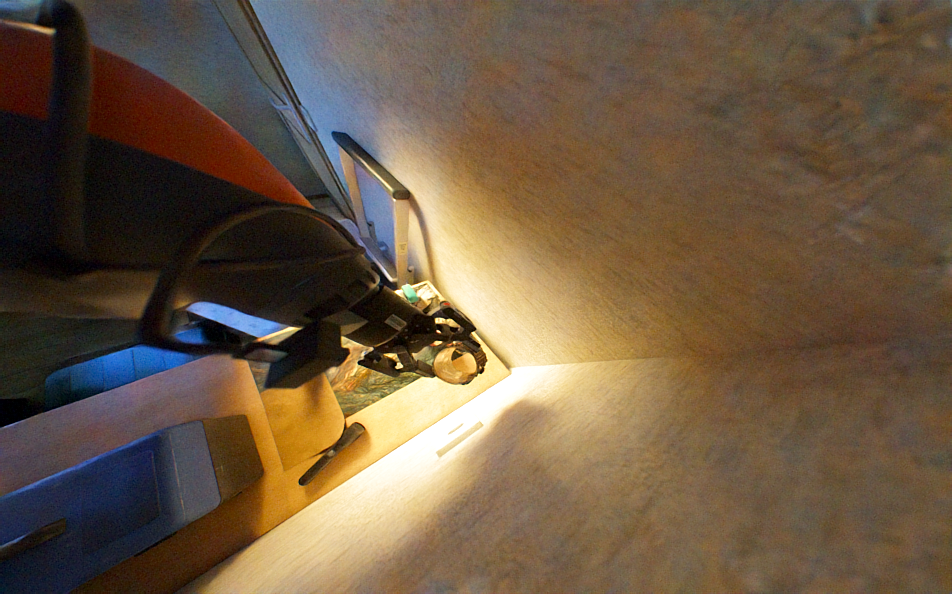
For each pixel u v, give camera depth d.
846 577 0.058
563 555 0.099
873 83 0.084
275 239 0.118
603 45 0.134
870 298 0.112
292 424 0.458
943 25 0.072
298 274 0.127
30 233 0.072
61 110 0.068
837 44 0.085
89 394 0.866
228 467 0.358
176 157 0.090
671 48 0.115
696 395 0.152
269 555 0.274
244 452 0.399
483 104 0.223
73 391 0.864
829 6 0.083
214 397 0.465
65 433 0.400
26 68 0.071
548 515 0.122
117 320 1.216
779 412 0.110
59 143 0.068
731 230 0.137
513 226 0.297
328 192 1.876
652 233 0.172
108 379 0.902
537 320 0.395
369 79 0.364
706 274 0.160
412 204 0.546
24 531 0.251
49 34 0.081
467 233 0.410
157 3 0.960
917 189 0.089
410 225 0.663
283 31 0.546
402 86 0.308
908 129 0.084
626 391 0.204
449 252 0.540
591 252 0.225
